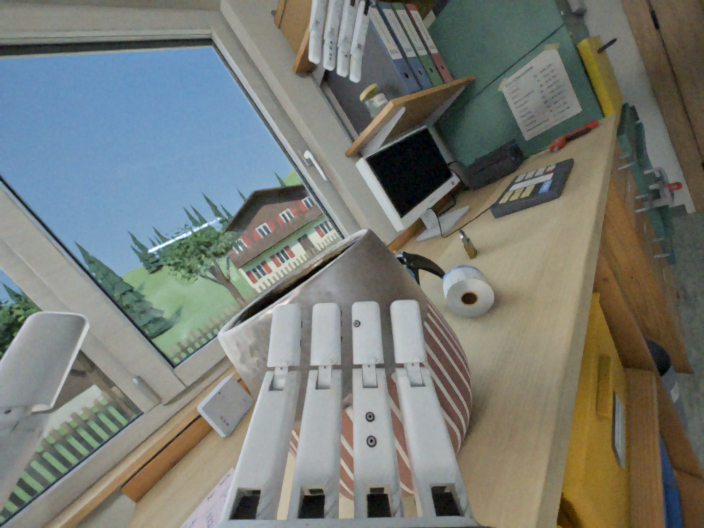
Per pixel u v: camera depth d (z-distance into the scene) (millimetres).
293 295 154
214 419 492
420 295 210
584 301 301
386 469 76
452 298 371
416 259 467
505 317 335
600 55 1081
